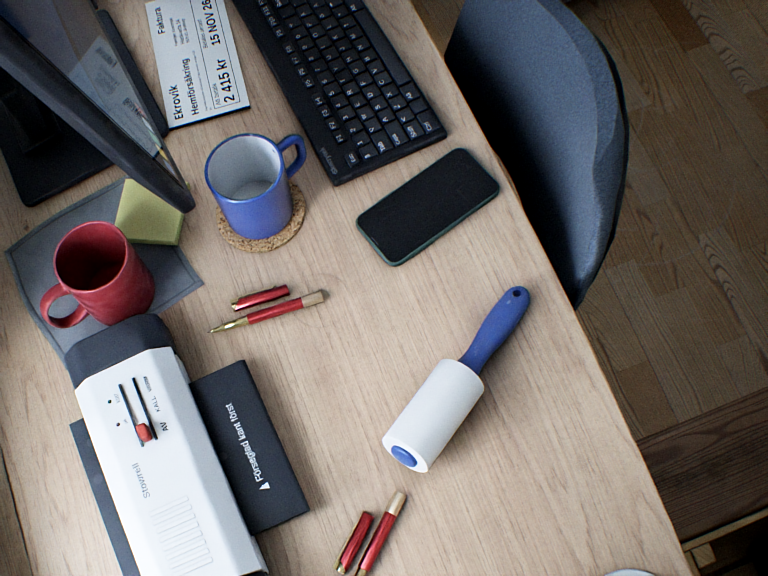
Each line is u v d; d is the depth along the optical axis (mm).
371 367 945
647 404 1597
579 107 935
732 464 1320
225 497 877
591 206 906
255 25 1083
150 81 1103
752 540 1071
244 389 931
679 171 1712
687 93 1757
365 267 978
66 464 976
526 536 866
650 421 1587
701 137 1724
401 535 890
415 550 883
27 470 983
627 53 1809
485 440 901
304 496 892
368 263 979
